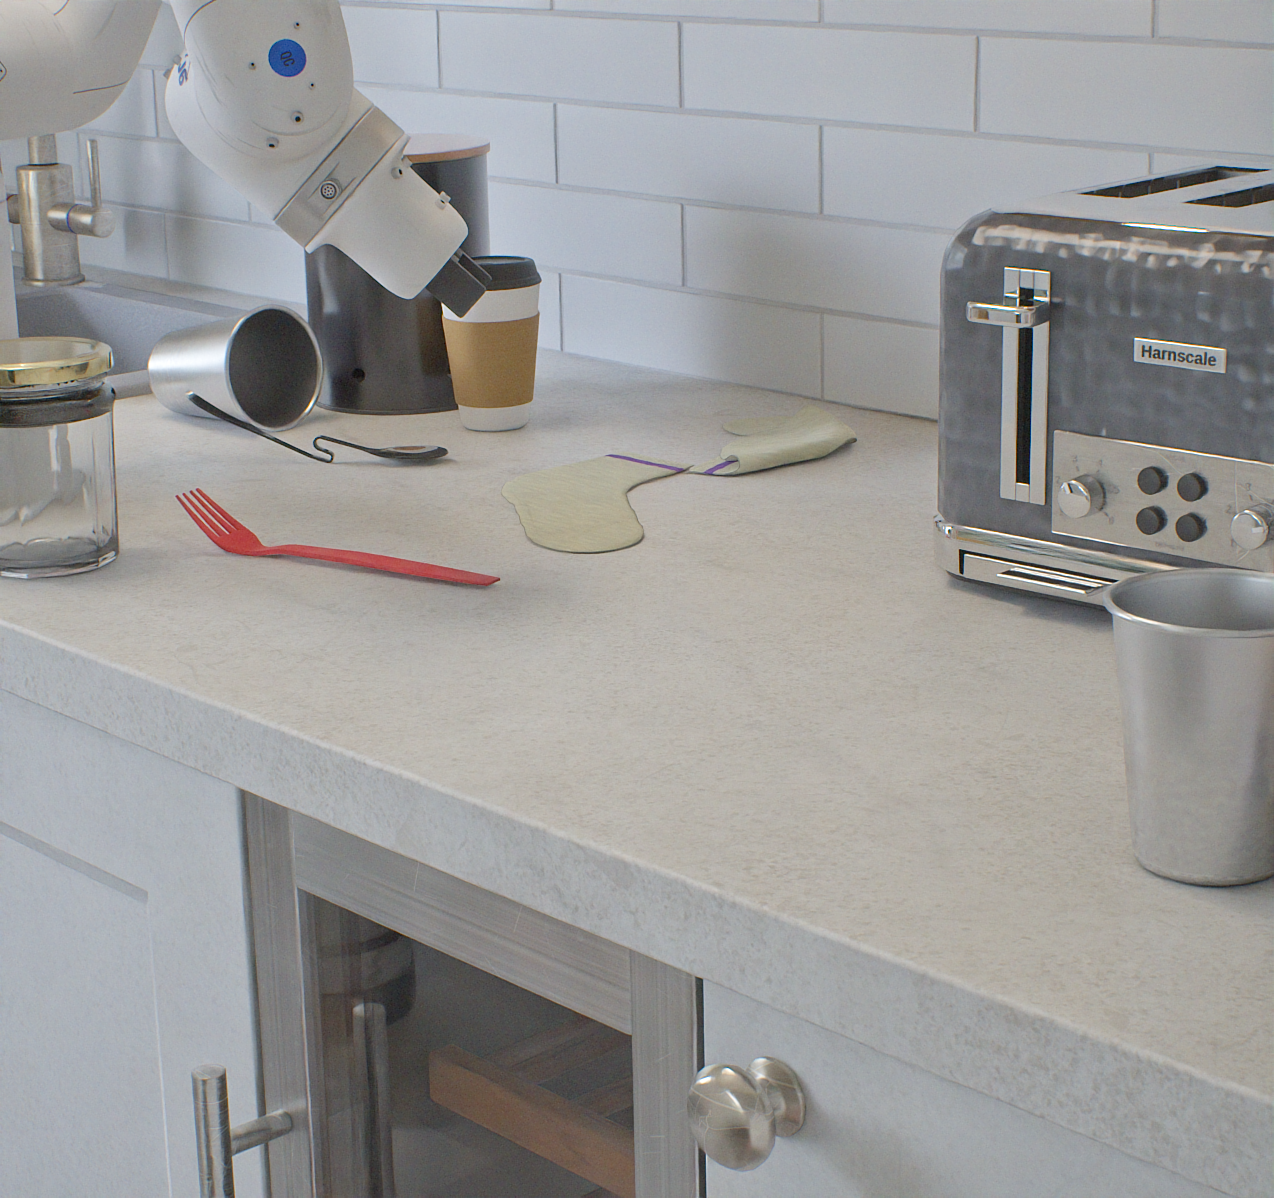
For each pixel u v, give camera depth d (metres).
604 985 1.045
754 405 1.758
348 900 1.167
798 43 1.712
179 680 1.208
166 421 1.752
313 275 1.758
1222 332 1.180
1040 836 0.997
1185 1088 0.811
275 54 1.234
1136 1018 0.843
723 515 1.476
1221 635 0.903
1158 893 0.941
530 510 1.488
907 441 1.644
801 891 0.950
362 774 1.103
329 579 1.367
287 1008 1.223
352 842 1.155
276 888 1.209
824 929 0.918
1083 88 1.554
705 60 1.777
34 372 1.343
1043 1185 0.891
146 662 1.235
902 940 0.906
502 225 1.966
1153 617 0.976
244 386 1.774
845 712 1.142
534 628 1.274
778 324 1.777
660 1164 1.042
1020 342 1.256
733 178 1.780
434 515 1.492
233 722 1.169
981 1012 0.868
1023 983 0.871
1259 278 1.165
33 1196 1.480
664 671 1.204
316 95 1.242
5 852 1.418
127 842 1.301
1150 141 1.527
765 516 1.472
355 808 1.112
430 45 1.985
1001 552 1.289
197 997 1.282
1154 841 0.949
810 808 1.031
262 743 1.155
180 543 1.445
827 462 1.594
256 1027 1.251
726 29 1.757
